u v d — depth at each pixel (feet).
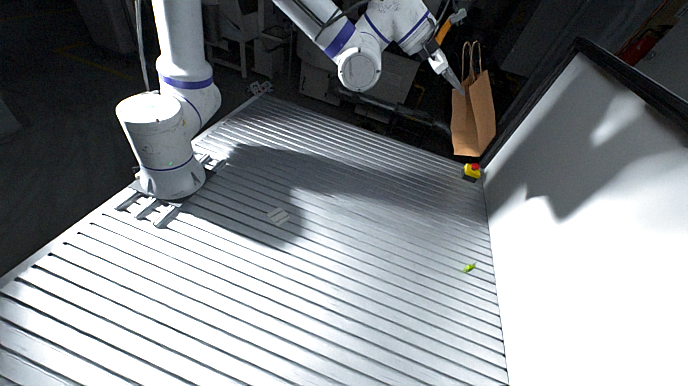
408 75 8.236
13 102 6.083
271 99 4.903
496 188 3.851
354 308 2.522
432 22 2.055
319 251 2.876
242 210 3.051
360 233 3.154
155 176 2.686
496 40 13.517
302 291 2.538
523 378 2.209
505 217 3.349
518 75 10.124
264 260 2.680
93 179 5.820
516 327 2.492
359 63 1.894
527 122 3.688
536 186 2.977
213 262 2.603
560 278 2.219
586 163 2.403
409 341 2.412
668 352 1.398
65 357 1.880
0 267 4.315
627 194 1.928
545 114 3.331
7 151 5.886
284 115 4.606
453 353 2.415
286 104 4.876
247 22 8.926
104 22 8.194
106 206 2.762
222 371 1.999
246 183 3.348
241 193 3.236
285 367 2.093
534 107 3.655
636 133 2.037
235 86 9.803
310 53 8.559
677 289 1.458
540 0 7.980
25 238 4.698
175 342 2.066
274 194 3.313
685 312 1.392
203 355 2.044
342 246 2.978
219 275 2.489
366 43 1.908
